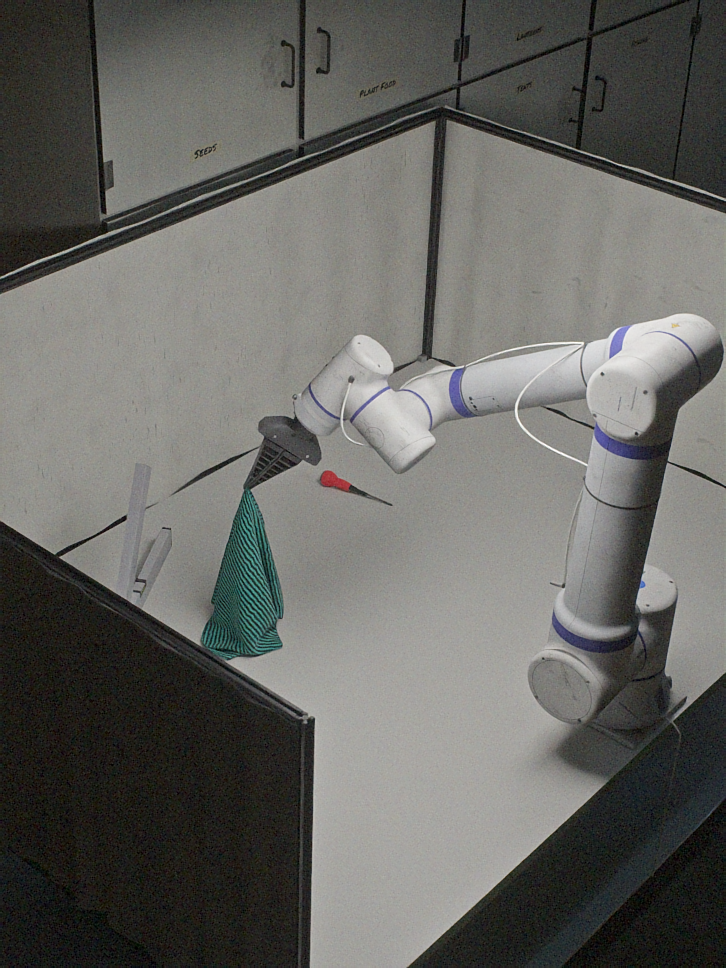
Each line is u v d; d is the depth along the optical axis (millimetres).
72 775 2513
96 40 3190
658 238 3694
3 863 3516
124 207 3433
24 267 3126
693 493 3824
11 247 3692
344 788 2953
